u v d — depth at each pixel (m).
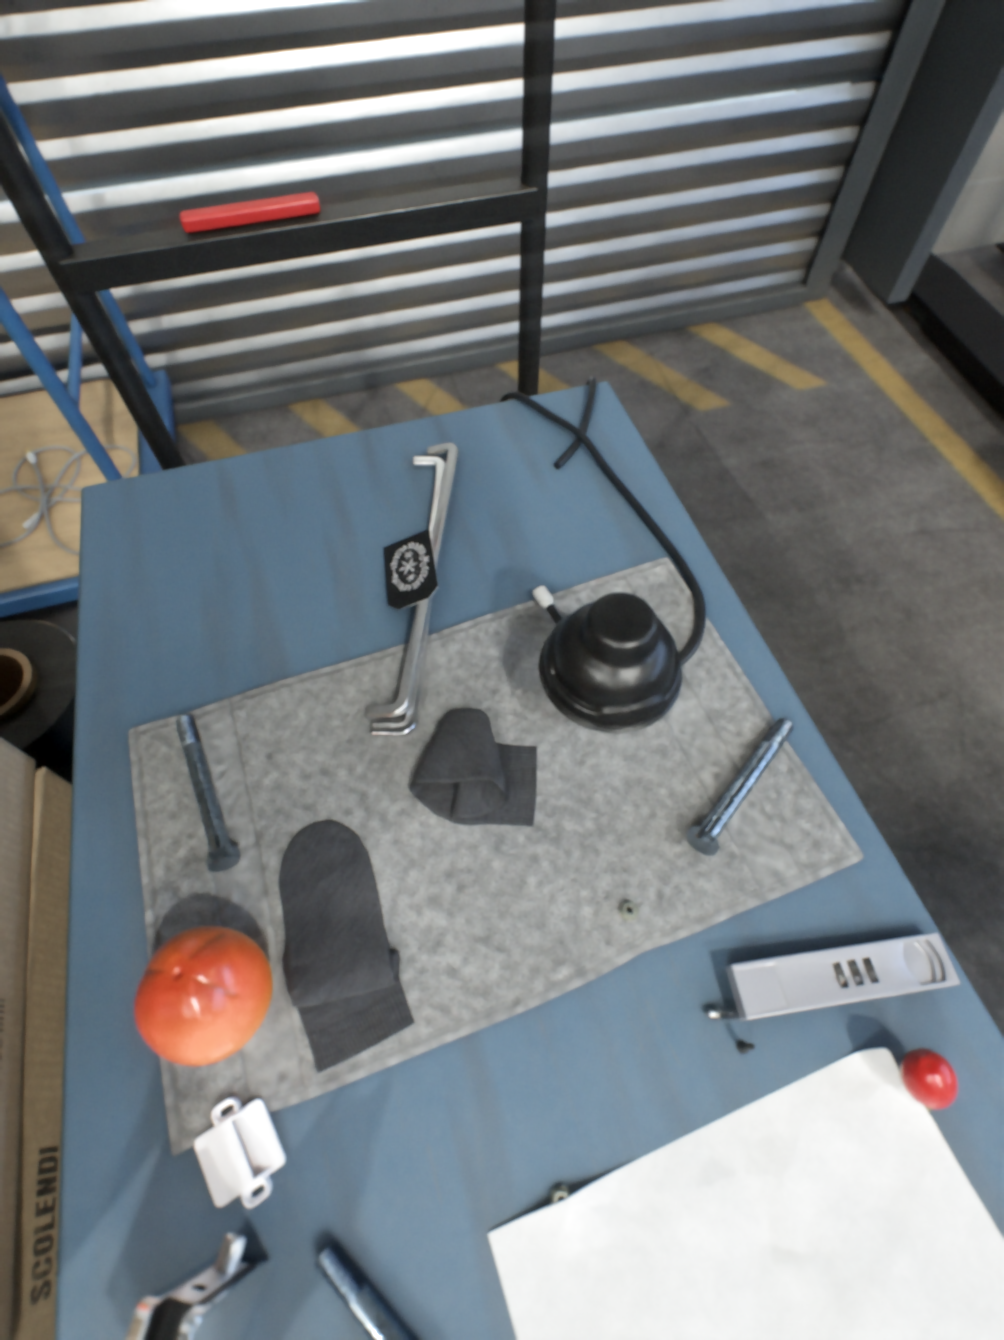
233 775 0.543
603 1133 0.422
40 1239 0.448
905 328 1.911
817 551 1.488
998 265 2.076
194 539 0.679
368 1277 0.388
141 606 0.636
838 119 1.591
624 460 0.735
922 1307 0.380
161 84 1.208
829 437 1.679
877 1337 0.373
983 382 1.697
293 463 0.735
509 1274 0.388
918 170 1.647
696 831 0.498
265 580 0.651
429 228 0.654
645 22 1.342
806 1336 0.374
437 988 0.462
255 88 1.249
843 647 1.358
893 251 1.774
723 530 1.522
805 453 1.650
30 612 1.413
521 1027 0.453
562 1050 0.446
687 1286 0.385
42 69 1.151
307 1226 0.400
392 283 1.607
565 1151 0.418
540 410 0.763
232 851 0.494
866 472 1.615
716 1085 0.435
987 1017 0.455
